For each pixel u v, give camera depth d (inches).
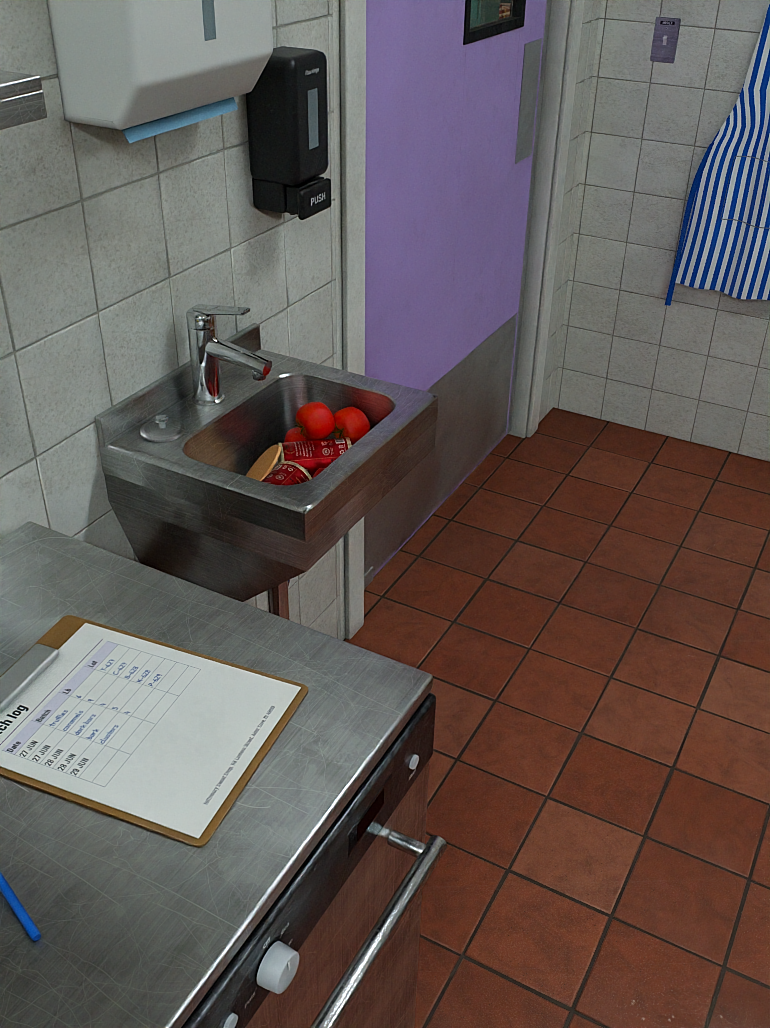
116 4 44.30
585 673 94.06
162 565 63.34
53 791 37.81
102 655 44.11
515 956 69.85
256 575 58.00
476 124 95.98
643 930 71.75
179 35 47.41
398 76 80.49
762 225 111.93
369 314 87.52
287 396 66.87
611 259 124.53
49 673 43.10
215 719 40.99
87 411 56.48
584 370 133.65
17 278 49.37
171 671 43.33
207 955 32.45
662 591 104.69
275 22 61.56
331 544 56.50
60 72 47.64
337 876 39.24
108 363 56.90
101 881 34.70
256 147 62.05
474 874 75.43
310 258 72.72
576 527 114.29
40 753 39.31
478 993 67.56
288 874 35.39
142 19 45.05
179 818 36.79
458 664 94.88
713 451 129.29
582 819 79.89
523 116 105.54
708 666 95.18
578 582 105.76
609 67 113.79
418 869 42.48
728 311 120.64
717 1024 65.96
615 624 100.13
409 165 86.36
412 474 106.02
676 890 74.48
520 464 125.84
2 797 37.69
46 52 47.08
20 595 47.82
